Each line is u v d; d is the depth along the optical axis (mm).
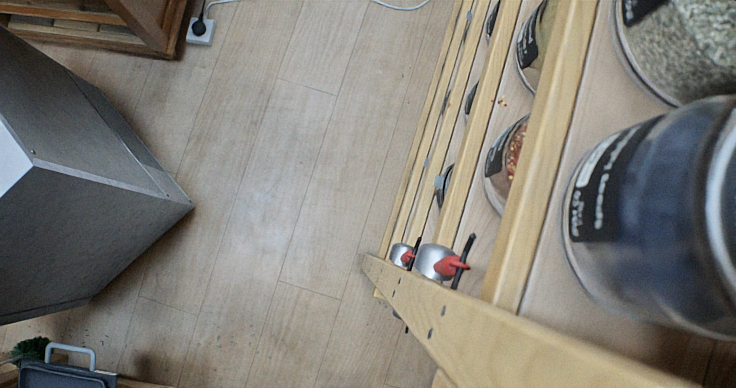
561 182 336
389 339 1521
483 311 258
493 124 603
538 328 194
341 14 1580
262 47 1565
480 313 260
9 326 1484
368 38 1578
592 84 341
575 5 344
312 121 1555
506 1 614
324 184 1545
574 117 340
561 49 343
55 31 1392
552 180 336
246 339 1508
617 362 134
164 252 1516
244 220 1530
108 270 1377
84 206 919
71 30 1394
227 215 1529
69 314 1494
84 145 965
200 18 1508
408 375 1516
